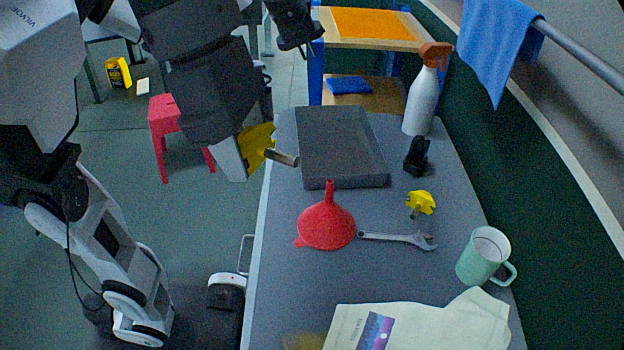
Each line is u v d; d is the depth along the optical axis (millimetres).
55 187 508
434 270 571
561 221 438
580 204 392
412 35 941
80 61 466
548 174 480
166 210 1835
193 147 275
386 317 491
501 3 452
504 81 476
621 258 298
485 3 505
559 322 404
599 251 340
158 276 928
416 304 499
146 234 1704
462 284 547
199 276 1535
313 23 731
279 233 633
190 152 2217
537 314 470
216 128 266
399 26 1002
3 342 1116
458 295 531
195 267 1571
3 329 1165
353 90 1249
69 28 404
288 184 729
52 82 400
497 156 665
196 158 2171
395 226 646
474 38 570
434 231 636
